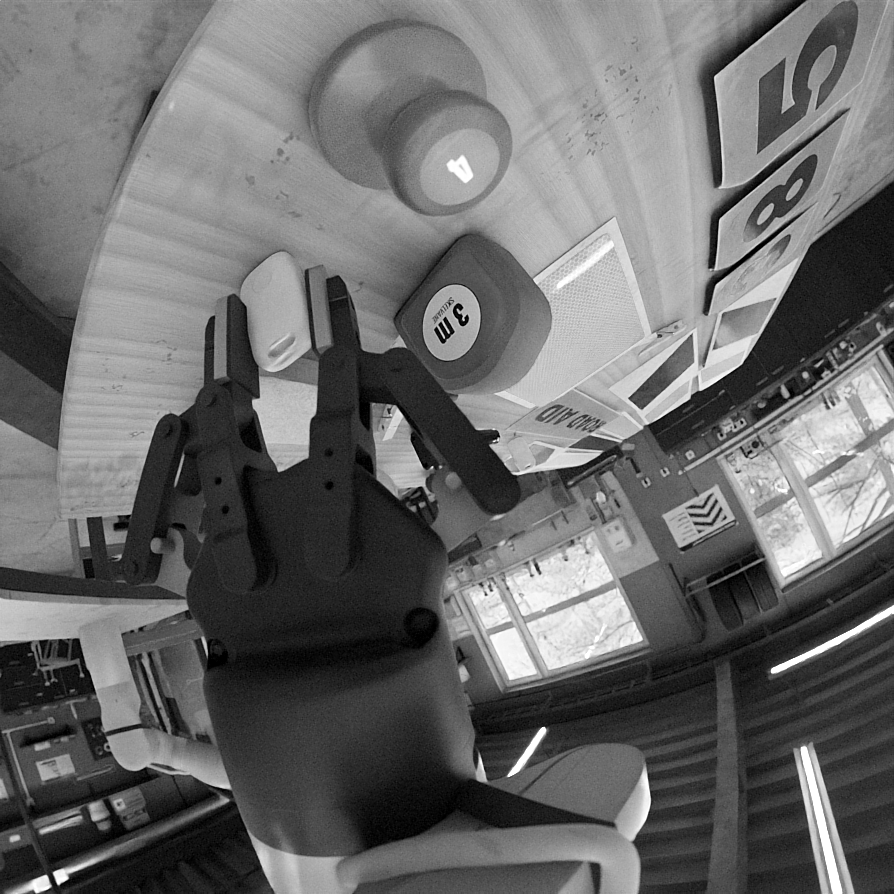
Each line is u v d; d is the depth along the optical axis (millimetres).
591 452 1207
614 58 109
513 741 4739
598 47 103
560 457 965
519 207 178
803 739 1914
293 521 105
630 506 4364
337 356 115
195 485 129
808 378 2925
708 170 191
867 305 2345
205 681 80
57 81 349
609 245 232
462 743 85
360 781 66
